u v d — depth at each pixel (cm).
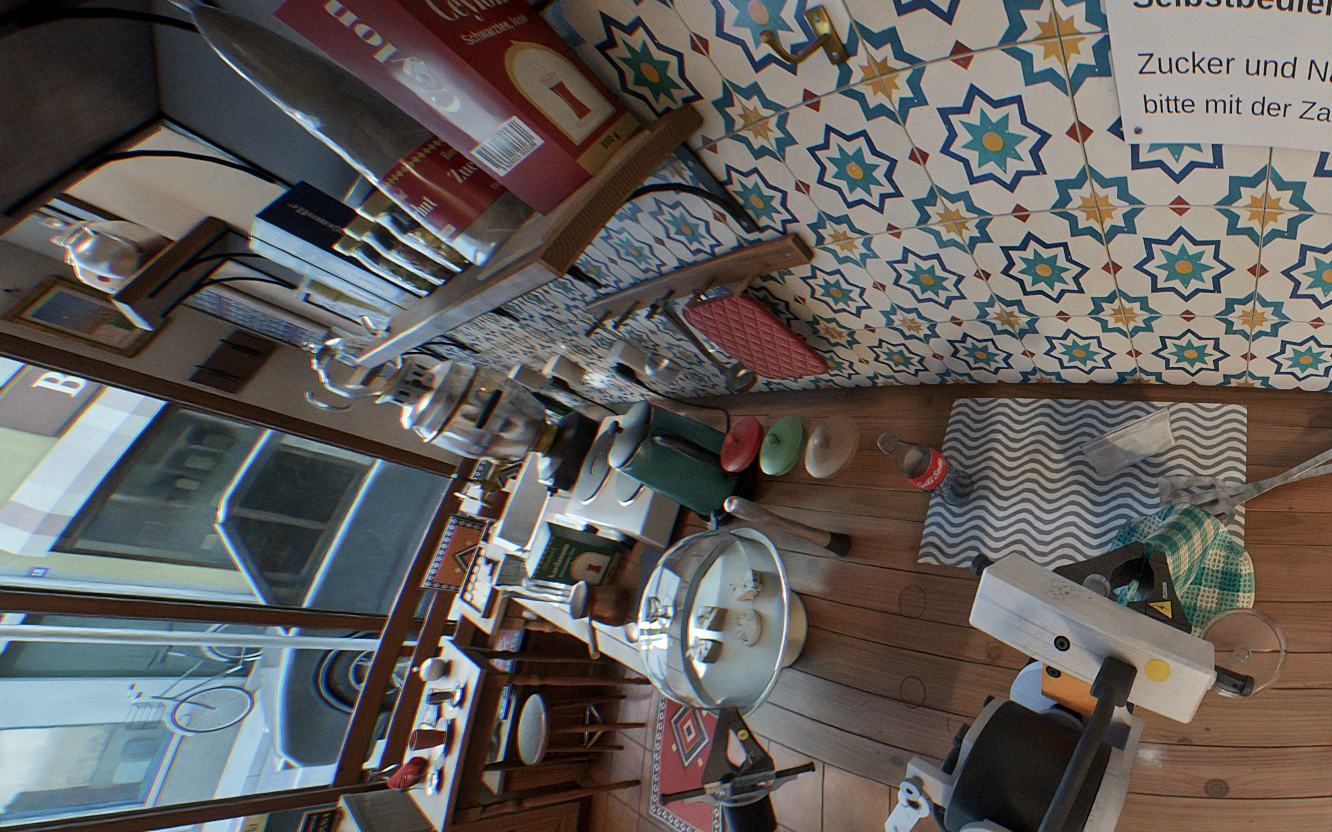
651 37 11.1
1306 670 50.1
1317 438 61.4
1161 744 46.3
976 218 35.0
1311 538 56.1
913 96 22.8
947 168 29.4
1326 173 31.6
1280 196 34.1
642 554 46.1
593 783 79.2
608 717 93.1
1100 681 12.6
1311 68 23.1
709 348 47.0
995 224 35.8
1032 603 14.1
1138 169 31.6
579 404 58.0
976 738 12.1
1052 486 57.3
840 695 44.8
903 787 10.6
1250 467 59.4
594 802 75.9
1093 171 31.5
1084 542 54.8
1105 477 58.0
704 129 18.8
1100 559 27.7
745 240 30.9
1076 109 26.2
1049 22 19.8
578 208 11.2
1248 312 48.6
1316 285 44.0
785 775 31.6
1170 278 43.8
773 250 31.7
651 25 10.6
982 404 61.6
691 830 84.5
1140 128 27.7
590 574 40.3
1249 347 55.1
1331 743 46.9
